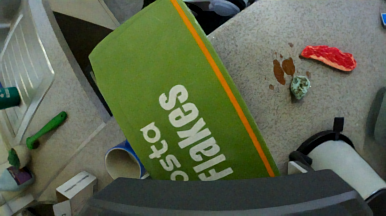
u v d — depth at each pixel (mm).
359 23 308
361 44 316
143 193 64
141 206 55
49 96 455
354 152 271
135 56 99
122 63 101
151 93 101
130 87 102
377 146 340
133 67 100
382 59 308
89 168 465
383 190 154
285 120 373
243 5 643
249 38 360
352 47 323
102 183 465
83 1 855
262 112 378
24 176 482
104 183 464
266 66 363
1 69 498
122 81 103
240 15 355
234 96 95
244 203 53
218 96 96
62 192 352
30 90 474
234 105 96
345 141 340
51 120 445
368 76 324
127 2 1285
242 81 375
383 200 150
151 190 66
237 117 96
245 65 369
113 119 429
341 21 318
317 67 346
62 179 496
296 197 51
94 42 953
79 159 467
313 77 351
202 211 52
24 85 477
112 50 101
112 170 354
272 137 382
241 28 359
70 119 451
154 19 95
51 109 460
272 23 348
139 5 1277
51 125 445
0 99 396
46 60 436
